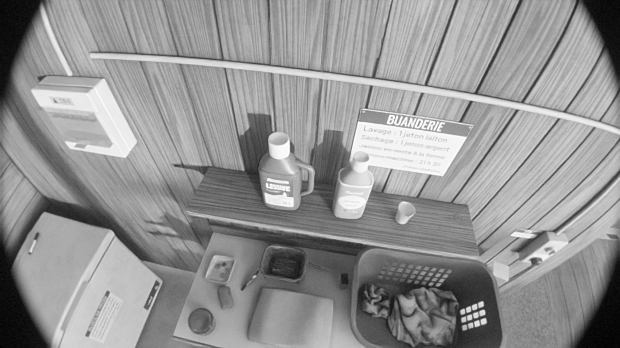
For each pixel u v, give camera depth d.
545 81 0.575
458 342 1.093
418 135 0.753
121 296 1.546
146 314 1.829
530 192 0.856
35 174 1.333
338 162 0.891
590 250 2.371
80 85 0.736
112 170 1.148
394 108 0.706
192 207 0.891
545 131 0.674
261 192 0.945
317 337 1.054
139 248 1.879
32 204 1.450
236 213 0.886
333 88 0.689
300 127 0.803
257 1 0.557
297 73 0.654
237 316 1.147
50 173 1.284
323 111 0.747
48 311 1.094
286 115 0.777
